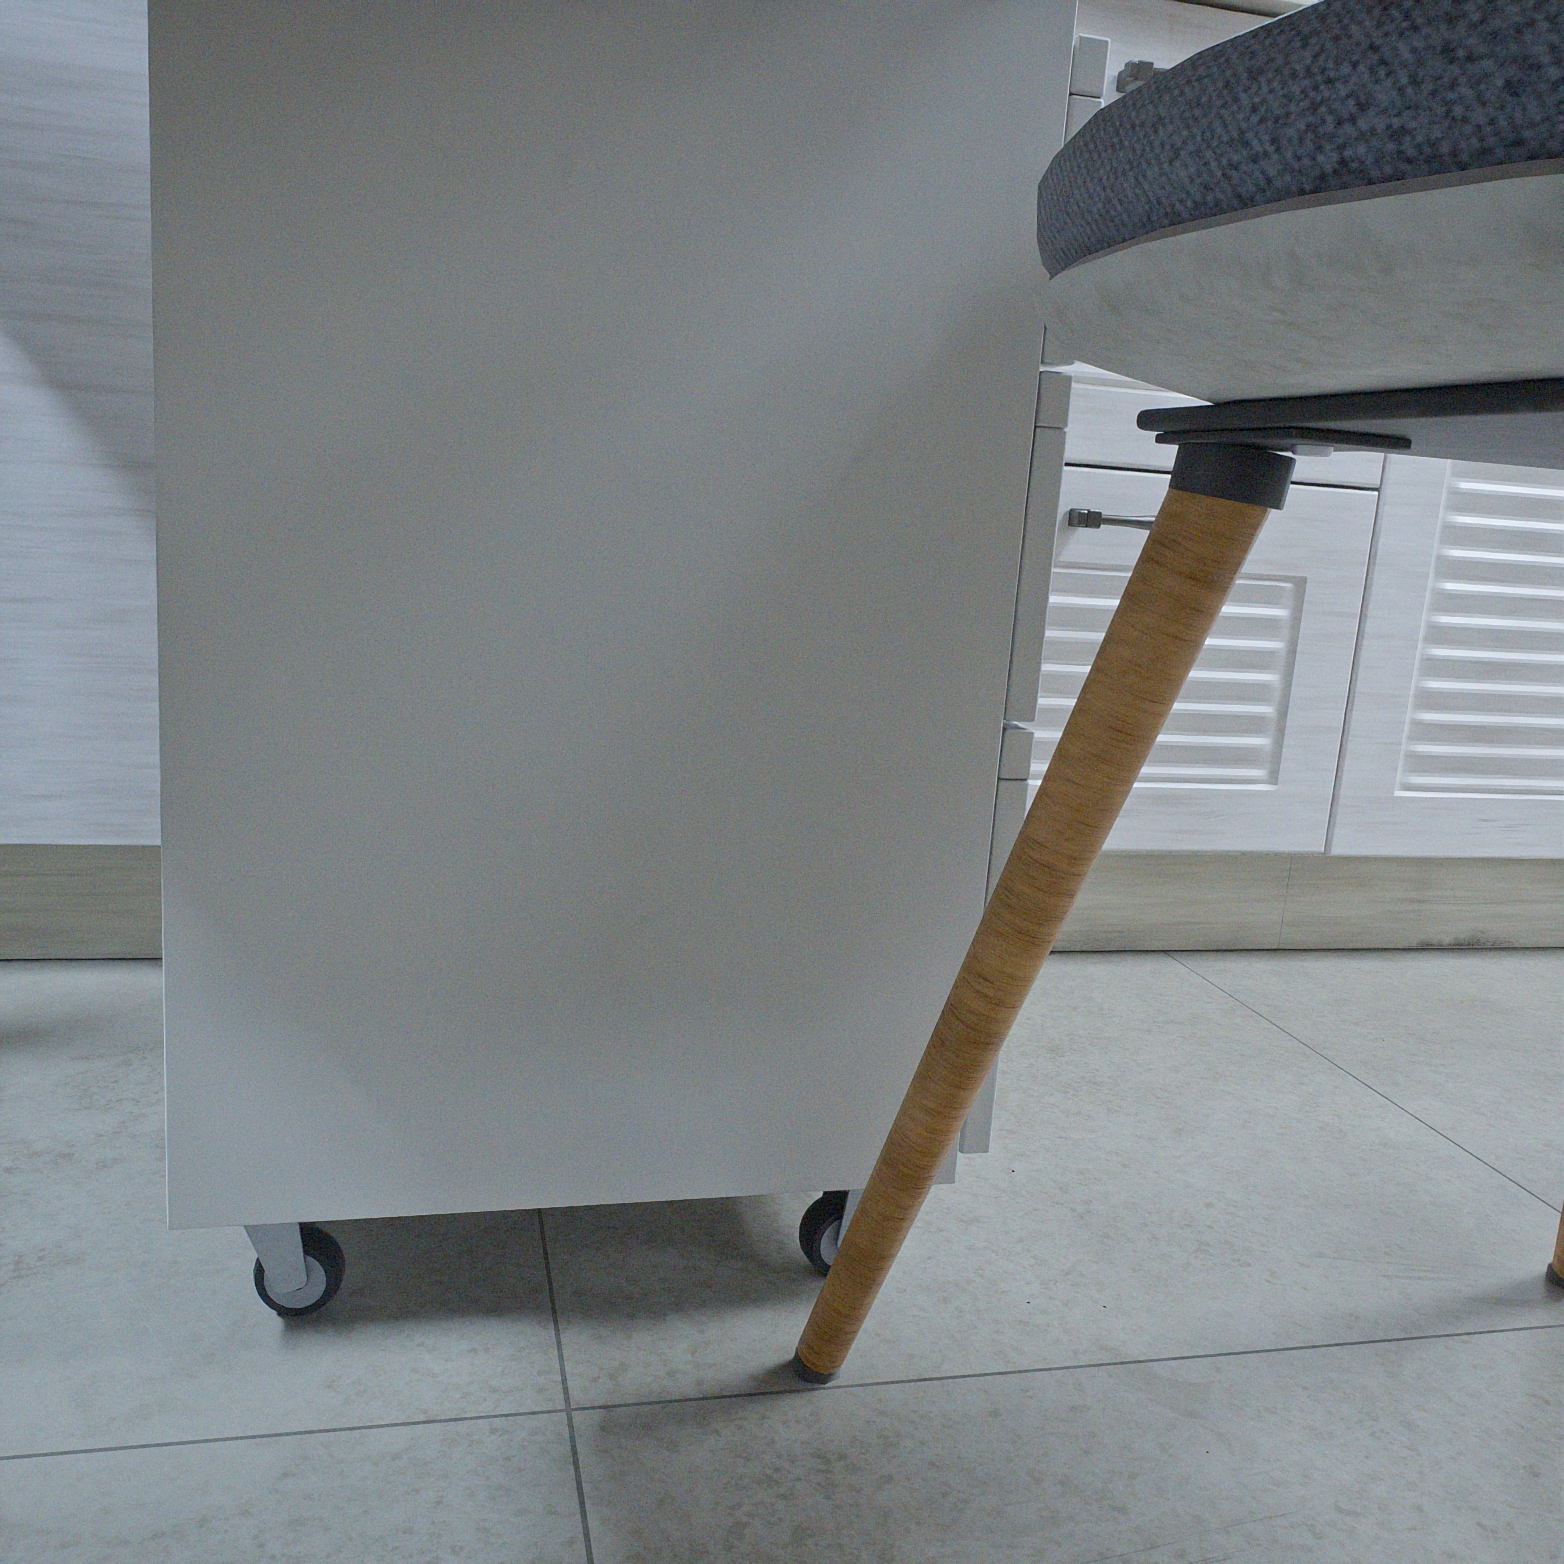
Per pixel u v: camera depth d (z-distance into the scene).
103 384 0.961
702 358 0.581
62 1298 0.654
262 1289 0.646
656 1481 0.562
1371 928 1.354
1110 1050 1.053
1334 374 0.356
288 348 0.542
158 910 1.091
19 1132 0.808
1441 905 1.368
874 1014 0.664
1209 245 0.313
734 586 0.605
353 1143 0.615
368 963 0.600
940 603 0.629
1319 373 0.356
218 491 0.546
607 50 0.548
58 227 0.935
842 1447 0.590
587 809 0.609
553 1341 0.648
